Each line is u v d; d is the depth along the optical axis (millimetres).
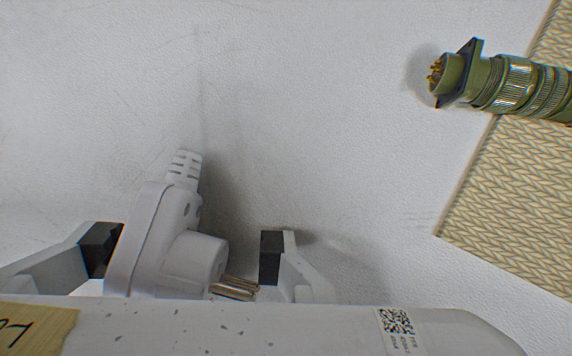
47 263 99
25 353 62
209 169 144
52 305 74
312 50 140
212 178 144
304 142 140
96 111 150
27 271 94
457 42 134
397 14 137
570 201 124
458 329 78
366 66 138
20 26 156
